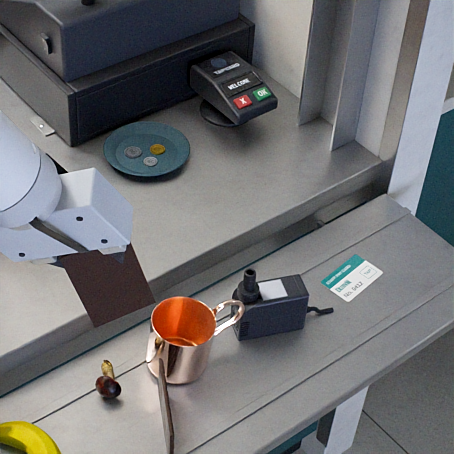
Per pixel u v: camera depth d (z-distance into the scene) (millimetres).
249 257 1451
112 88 1474
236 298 1285
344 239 1462
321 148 1532
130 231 868
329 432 2026
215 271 1413
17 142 758
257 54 1677
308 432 2044
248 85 1522
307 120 1576
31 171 774
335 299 1371
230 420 1205
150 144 1508
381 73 1438
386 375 2337
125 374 1251
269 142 1535
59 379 1238
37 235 854
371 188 1569
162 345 1193
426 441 2199
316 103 1563
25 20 1469
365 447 2179
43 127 1525
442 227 1972
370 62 1448
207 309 1238
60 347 1277
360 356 1297
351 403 2009
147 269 1316
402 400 2284
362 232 1471
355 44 1396
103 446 1168
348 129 1522
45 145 1498
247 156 1506
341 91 1445
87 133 1498
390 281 1403
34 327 1229
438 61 1408
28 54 1496
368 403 2272
